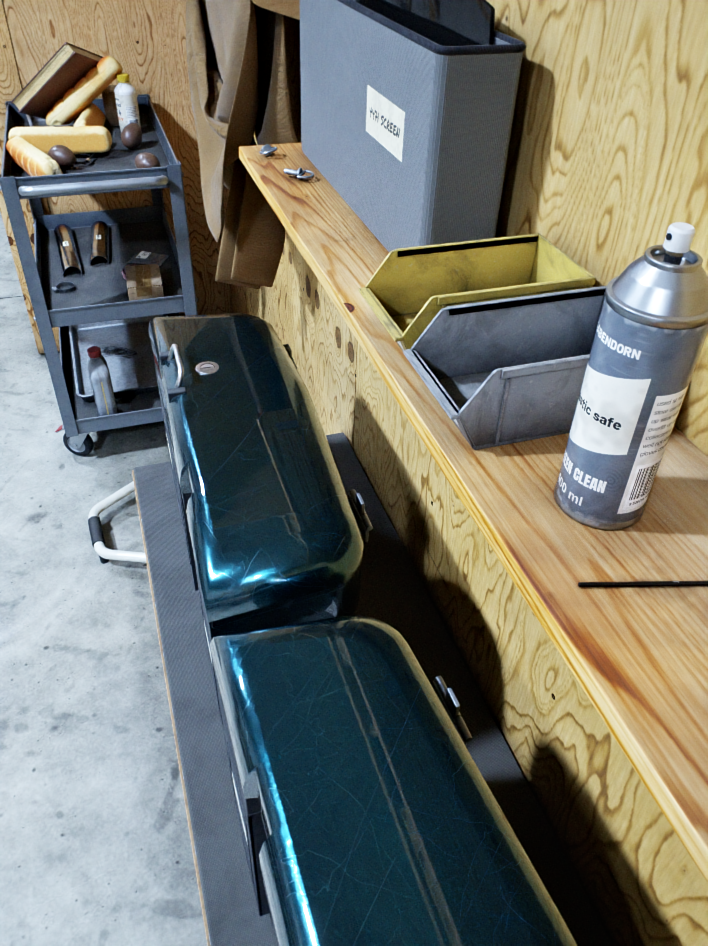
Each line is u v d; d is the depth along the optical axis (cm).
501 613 107.8
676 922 79.3
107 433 260.1
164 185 200.0
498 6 80.9
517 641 104.4
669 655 46.8
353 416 163.6
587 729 90.1
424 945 58.4
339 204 104.0
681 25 57.3
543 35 74.2
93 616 198.9
